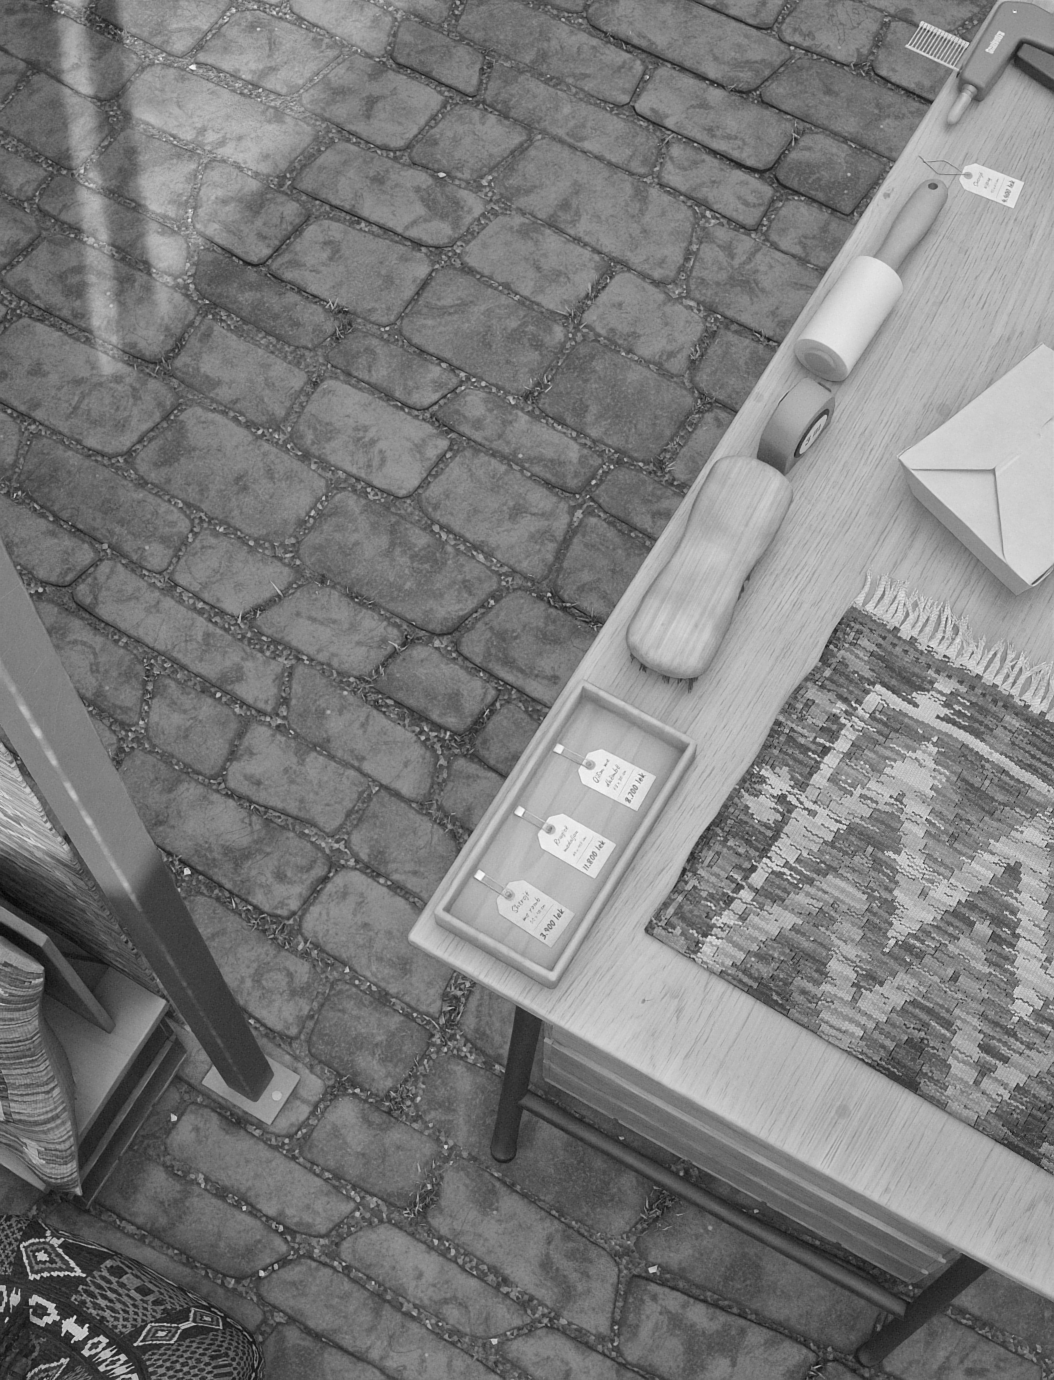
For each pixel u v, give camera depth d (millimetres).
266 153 2792
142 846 1542
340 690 2496
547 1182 2280
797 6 2894
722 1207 2044
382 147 2795
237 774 2456
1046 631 1717
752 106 2821
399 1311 2226
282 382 2656
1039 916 1616
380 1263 2244
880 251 1817
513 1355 2207
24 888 2012
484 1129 2303
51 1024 2120
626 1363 2208
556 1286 2236
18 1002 1797
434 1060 2334
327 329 2684
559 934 1613
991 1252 1526
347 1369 2200
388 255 2727
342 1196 2273
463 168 2780
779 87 2836
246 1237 2254
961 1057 1573
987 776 1660
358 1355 2207
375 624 2529
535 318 2690
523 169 2780
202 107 2821
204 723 2481
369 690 2501
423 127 2809
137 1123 2273
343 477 2607
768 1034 1590
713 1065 1581
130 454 2621
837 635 1705
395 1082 2322
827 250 2734
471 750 2468
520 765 1672
